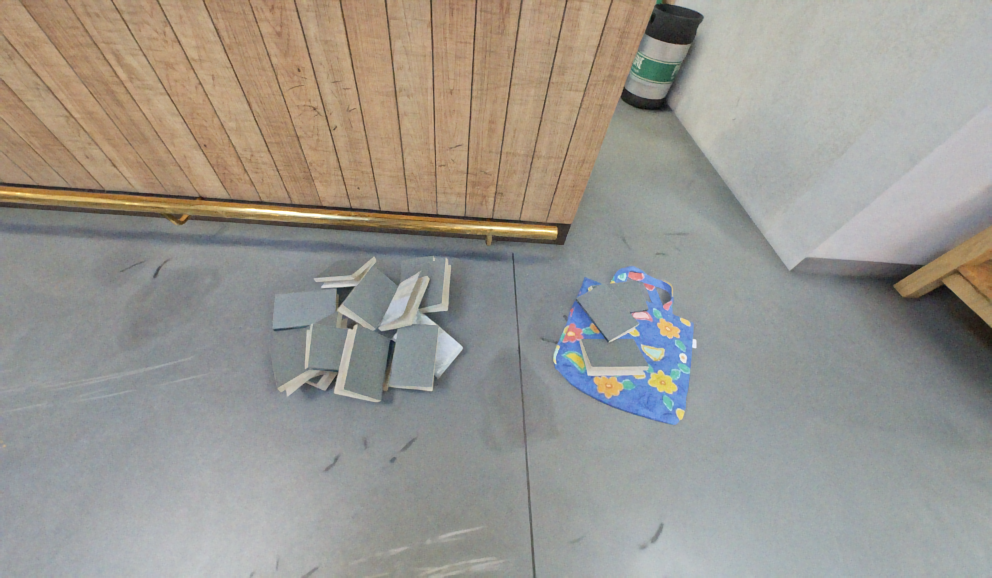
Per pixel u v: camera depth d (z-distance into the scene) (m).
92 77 0.825
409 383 0.834
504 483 0.780
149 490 0.708
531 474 0.797
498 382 0.929
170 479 0.723
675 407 0.926
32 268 1.004
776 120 1.424
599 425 0.884
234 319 0.967
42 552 0.635
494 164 1.016
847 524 0.798
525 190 1.103
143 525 0.673
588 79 0.841
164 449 0.755
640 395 0.929
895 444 0.932
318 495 0.731
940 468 0.903
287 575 0.648
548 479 0.794
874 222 1.139
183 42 0.771
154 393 0.825
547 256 1.247
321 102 0.875
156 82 0.835
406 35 0.763
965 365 1.126
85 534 0.656
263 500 0.716
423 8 0.725
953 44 0.909
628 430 0.883
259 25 0.747
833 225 1.180
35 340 0.875
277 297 0.982
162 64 0.805
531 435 0.851
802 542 0.766
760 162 1.490
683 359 1.025
